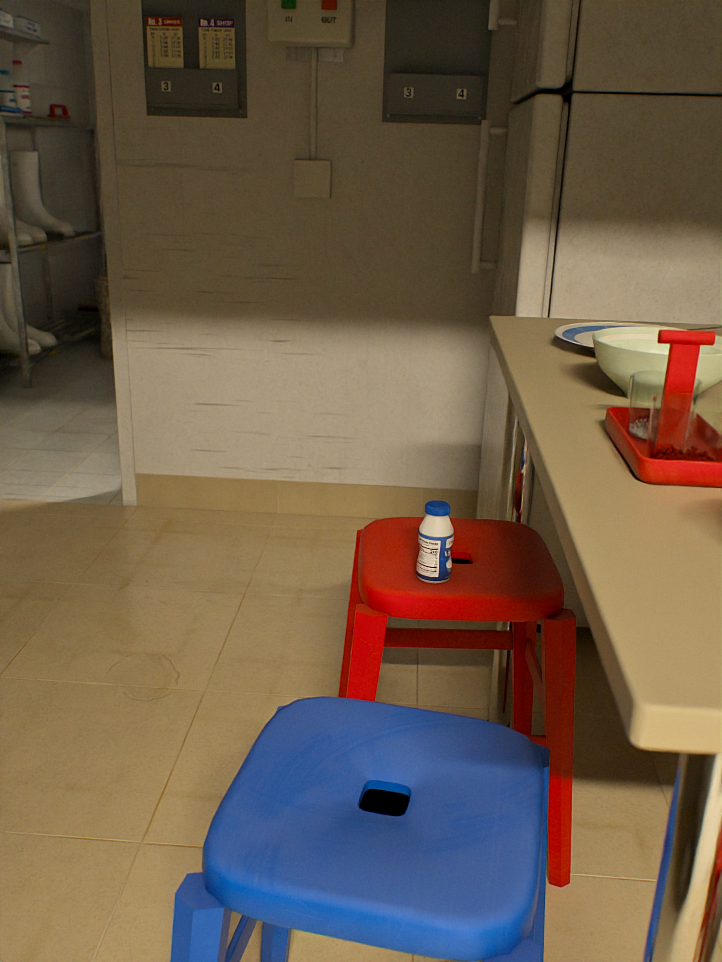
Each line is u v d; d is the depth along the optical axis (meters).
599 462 0.762
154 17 2.112
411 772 0.830
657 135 1.578
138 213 2.307
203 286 2.360
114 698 1.686
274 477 2.530
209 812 1.404
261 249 2.316
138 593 2.083
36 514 2.509
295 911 0.689
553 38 1.537
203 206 2.290
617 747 1.588
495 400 2.027
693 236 1.631
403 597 1.161
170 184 2.277
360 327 2.368
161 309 2.389
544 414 0.900
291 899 0.688
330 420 2.461
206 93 2.156
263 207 2.280
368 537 1.326
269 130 2.216
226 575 2.184
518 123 1.826
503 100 2.156
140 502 2.584
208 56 2.133
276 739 0.866
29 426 3.284
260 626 1.956
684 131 1.572
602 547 0.595
